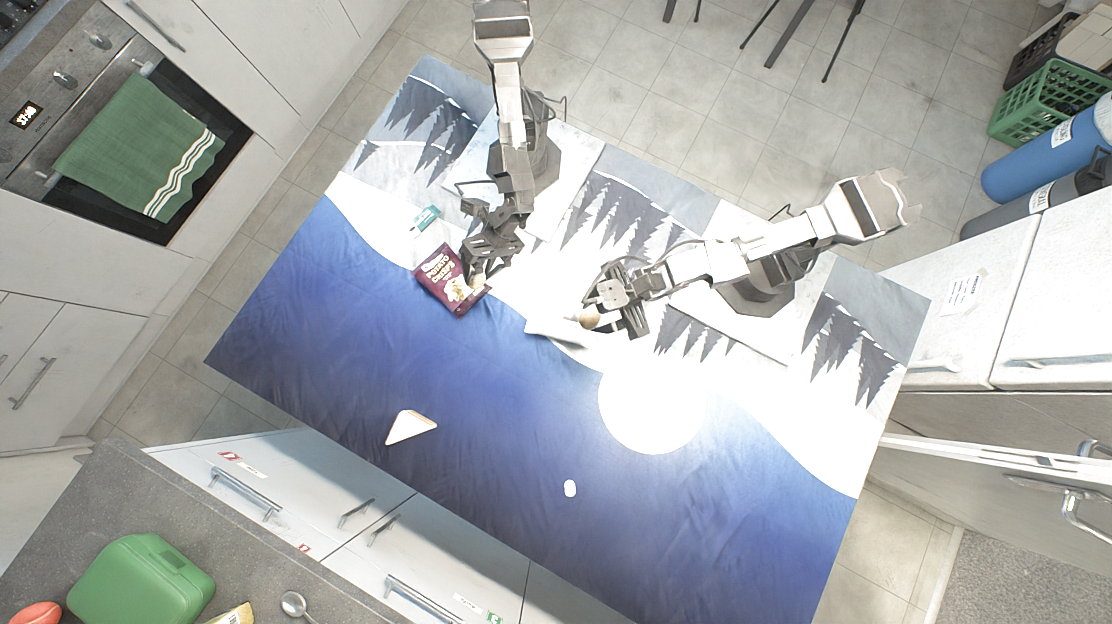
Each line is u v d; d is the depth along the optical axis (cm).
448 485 94.7
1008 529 124.7
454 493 94.4
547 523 93.2
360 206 108.3
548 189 107.7
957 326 126.2
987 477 91.1
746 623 89.3
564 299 103.6
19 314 127.8
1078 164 160.8
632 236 107.0
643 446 96.6
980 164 197.4
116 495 81.5
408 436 93.0
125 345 161.9
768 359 100.8
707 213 108.3
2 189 111.8
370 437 96.7
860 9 211.6
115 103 119.9
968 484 103.1
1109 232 98.5
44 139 114.4
